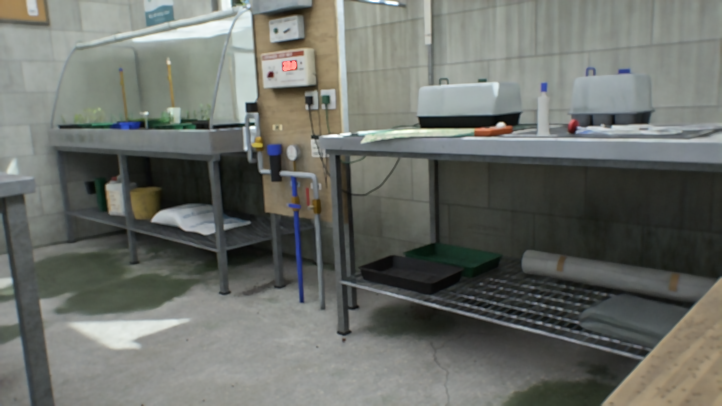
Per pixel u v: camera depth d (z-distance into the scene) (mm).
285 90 2777
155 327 2640
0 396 2067
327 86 2581
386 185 3123
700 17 2022
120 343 2479
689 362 214
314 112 2665
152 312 2835
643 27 2148
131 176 4819
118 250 4113
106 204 4295
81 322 2747
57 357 2369
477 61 2633
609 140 1567
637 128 1772
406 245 3095
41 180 4320
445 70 2755
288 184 2874
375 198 3193
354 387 2007
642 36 2155
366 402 1905
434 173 2826
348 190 2652
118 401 1989
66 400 2014
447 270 2371
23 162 4222
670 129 1700
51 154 4354
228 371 2171
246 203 4026
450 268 2362
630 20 2174
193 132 2953
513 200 2621
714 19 1995
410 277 2404
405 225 3077
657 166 1511
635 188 2256
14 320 2817
